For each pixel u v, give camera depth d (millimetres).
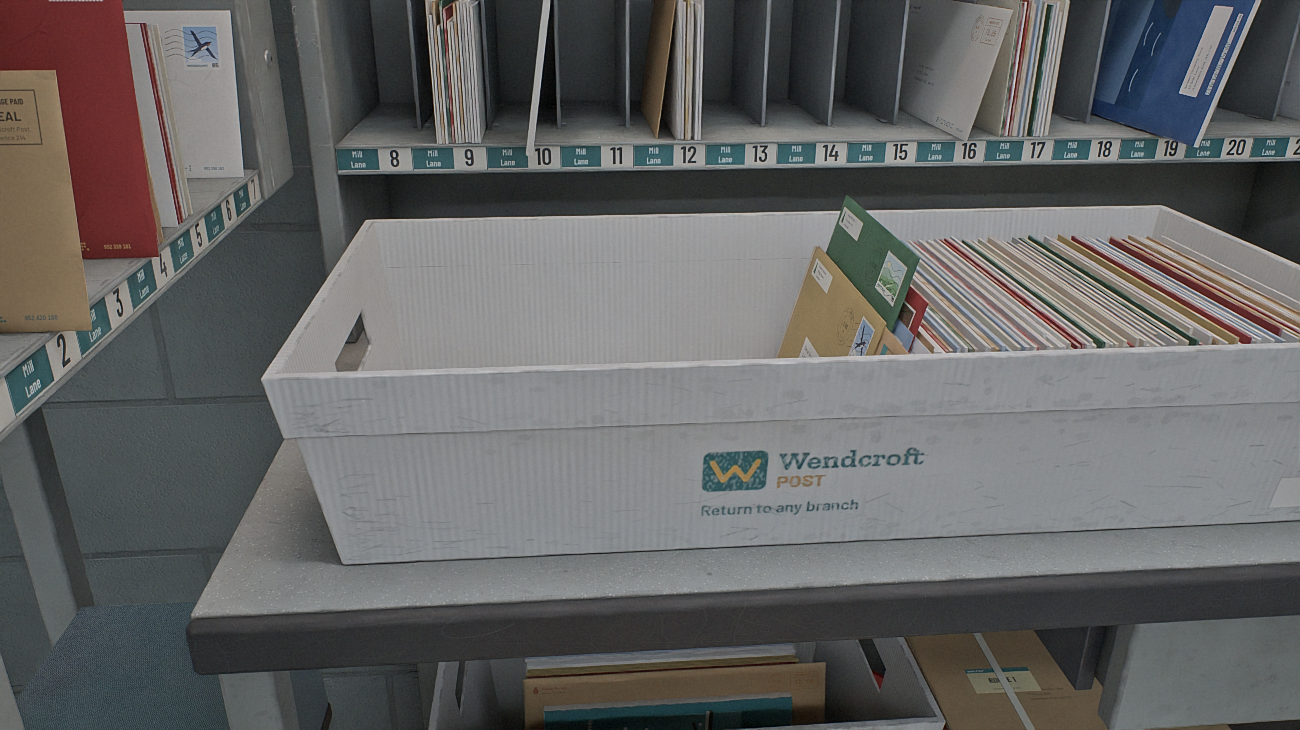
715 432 527
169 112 567
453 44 769
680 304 788
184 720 695
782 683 1064
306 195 1038
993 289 654
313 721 825
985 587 538
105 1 475
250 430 1139
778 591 533
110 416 1117
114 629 786
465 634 518
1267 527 594
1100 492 573
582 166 816
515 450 522
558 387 499
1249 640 600
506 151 805
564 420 510
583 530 554
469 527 546
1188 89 810
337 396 490
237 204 664
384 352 719
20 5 472
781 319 799
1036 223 795
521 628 519
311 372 542
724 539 567
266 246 1055
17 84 391
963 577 547
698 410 514
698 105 809
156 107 545
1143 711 616
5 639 1223
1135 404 536
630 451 528
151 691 722
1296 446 568
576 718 1039
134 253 509
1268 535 586
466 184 1038
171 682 731
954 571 551
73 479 1144
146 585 1210
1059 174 1091
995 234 795
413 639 516
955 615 541
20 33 476
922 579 545
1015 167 1083
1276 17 906
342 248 821
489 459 523
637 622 524
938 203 1092
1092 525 586
